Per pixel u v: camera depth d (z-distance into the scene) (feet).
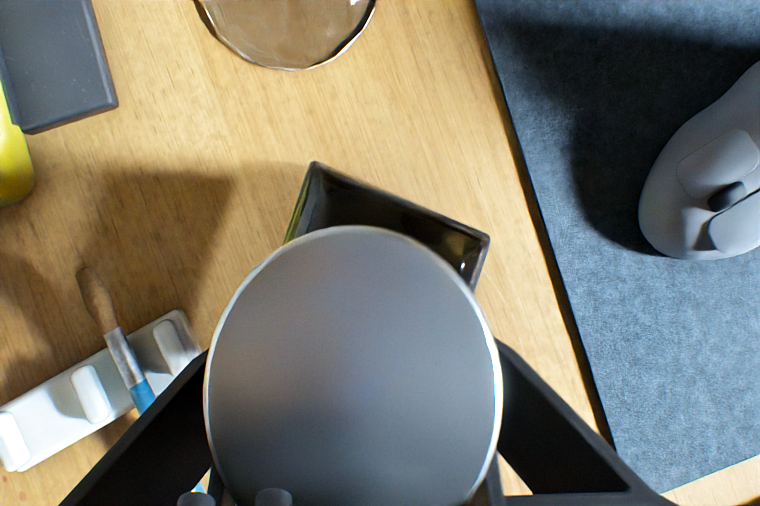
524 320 0.878
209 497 0.222
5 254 0.866
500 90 0.880
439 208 0.877
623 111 0.873
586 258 0.871
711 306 0.873
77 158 0.868
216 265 0.871
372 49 0.877
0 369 0.865
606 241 0.871
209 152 0.872
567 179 0.871
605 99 0.872
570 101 0.872
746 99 0.802
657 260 0.872
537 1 0.872
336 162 0.875
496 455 0.298
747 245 0.791
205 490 0.869
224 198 0.872
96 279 0.805
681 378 0.872
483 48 0.880
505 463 0.877
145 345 0.836
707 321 0.873
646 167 0.873
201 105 0.872
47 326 0.866
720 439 0.873
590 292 0.871
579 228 0.871
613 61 0.873
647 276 0.872
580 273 0.870
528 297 0.879
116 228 0.869
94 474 0.328
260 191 0.873
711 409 0.873
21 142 0.824
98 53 0.834
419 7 0.878
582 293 0.870
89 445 0.866
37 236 0.867
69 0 0.831
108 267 0.868
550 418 0.361
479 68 0.879
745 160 0.771
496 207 0.879
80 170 0.868
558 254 0.870
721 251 0.799
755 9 0.877
